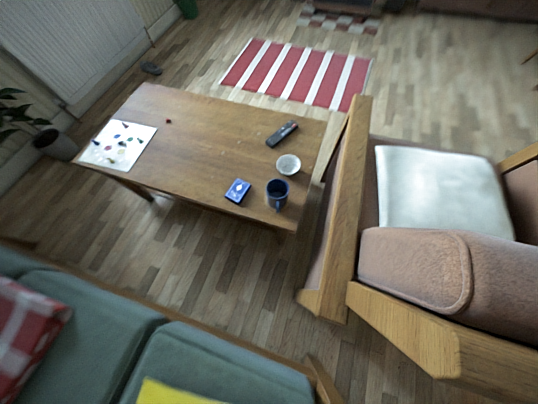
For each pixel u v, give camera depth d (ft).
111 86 5.733
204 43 6.533
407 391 2.752
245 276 3.446
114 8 5.044
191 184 2.502
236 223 3.861
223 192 2.441
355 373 2.850
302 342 3.023
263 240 3.704
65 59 4.419
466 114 4.886
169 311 2.636
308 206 3.969
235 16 7.216
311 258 2.791
